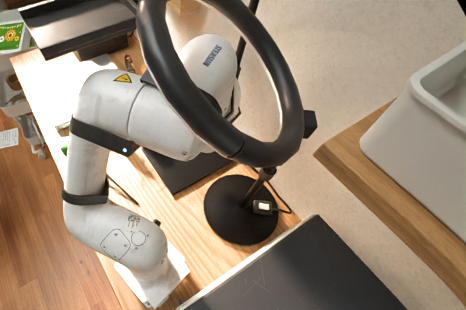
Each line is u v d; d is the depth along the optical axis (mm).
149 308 553
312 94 459
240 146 220
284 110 335
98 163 349
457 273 177
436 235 187
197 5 603
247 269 439
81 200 351
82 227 364
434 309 439
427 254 192
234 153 228
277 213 648
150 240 351
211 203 660
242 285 427
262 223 632
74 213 360
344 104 416
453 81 264
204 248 618
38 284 1297
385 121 191
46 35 277
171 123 259
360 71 371
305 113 346
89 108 287
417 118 169
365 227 492
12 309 1239
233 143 217
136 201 671
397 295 499
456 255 180
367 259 525
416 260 430
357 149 226
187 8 595
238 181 692
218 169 719
